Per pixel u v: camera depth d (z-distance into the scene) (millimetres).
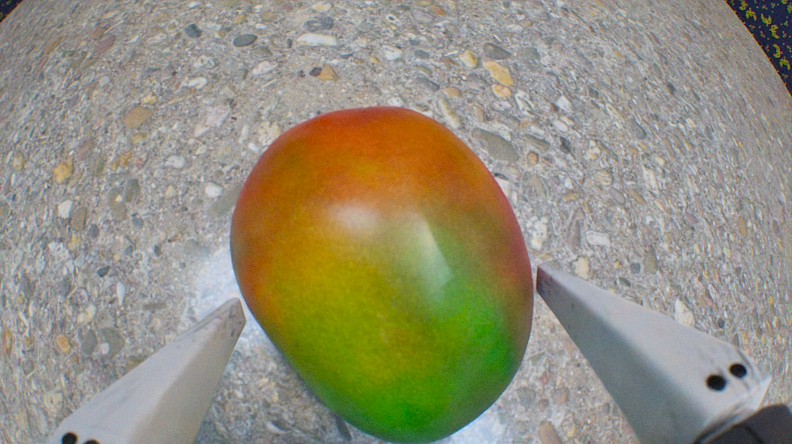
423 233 93
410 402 96
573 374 170
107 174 173
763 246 221
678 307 190
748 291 203
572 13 269
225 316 105
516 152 209
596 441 159
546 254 190
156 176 177
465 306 94
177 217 172
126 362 144
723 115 266
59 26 208
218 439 140
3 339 127
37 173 165
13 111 176
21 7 219
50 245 154
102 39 205
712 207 222
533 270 186
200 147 186
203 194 178
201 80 200
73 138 177
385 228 93
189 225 171
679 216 213
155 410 60
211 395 86
